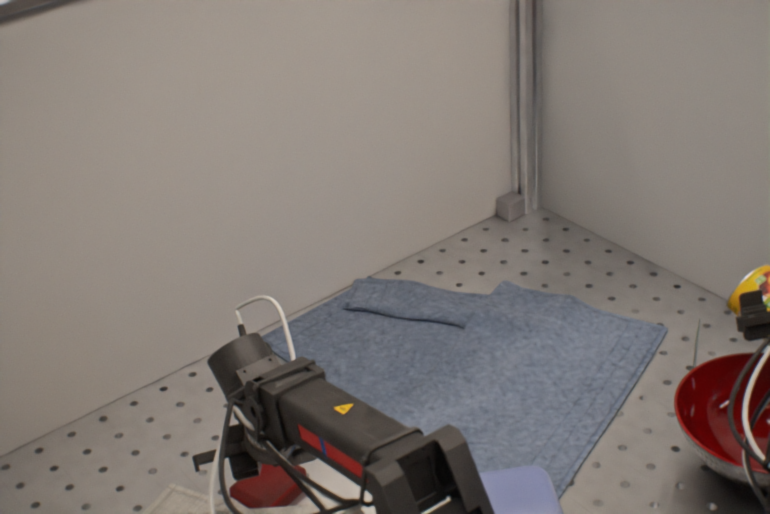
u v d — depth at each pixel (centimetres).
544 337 179.6
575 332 182.5
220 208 174.9
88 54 151.8
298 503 155.7
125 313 171.4
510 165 212.5
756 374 127.9
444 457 98.0
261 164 176.6
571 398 169.6
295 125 177.8
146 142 162.4
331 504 155.2
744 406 124.5
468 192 208.2
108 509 157.0
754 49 165.3
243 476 129.8
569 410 167.4
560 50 196.7
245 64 167.8
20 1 139.3
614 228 202.9
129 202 164.5
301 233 187.0
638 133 189.6
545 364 175.6
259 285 185.7
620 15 183.0
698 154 181.1
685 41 174.6
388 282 195.6
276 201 181.2
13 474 164.1
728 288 186.8
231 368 119.9
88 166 158.2
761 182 173.3
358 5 176.5
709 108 175.8
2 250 154.9
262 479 155.6
